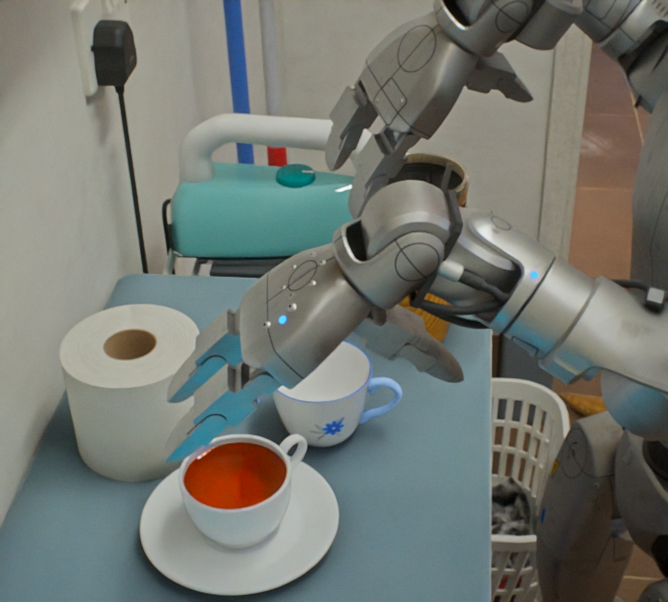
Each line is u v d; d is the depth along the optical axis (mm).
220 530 827
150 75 1280
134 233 1245
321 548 845
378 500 905
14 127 900
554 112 2208
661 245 927
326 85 2249
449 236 672
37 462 951
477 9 835
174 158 1403
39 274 968
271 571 835
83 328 936
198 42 1501
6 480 916
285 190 1177
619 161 3172
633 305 686
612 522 1262
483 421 979
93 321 943
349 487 918
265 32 1666
